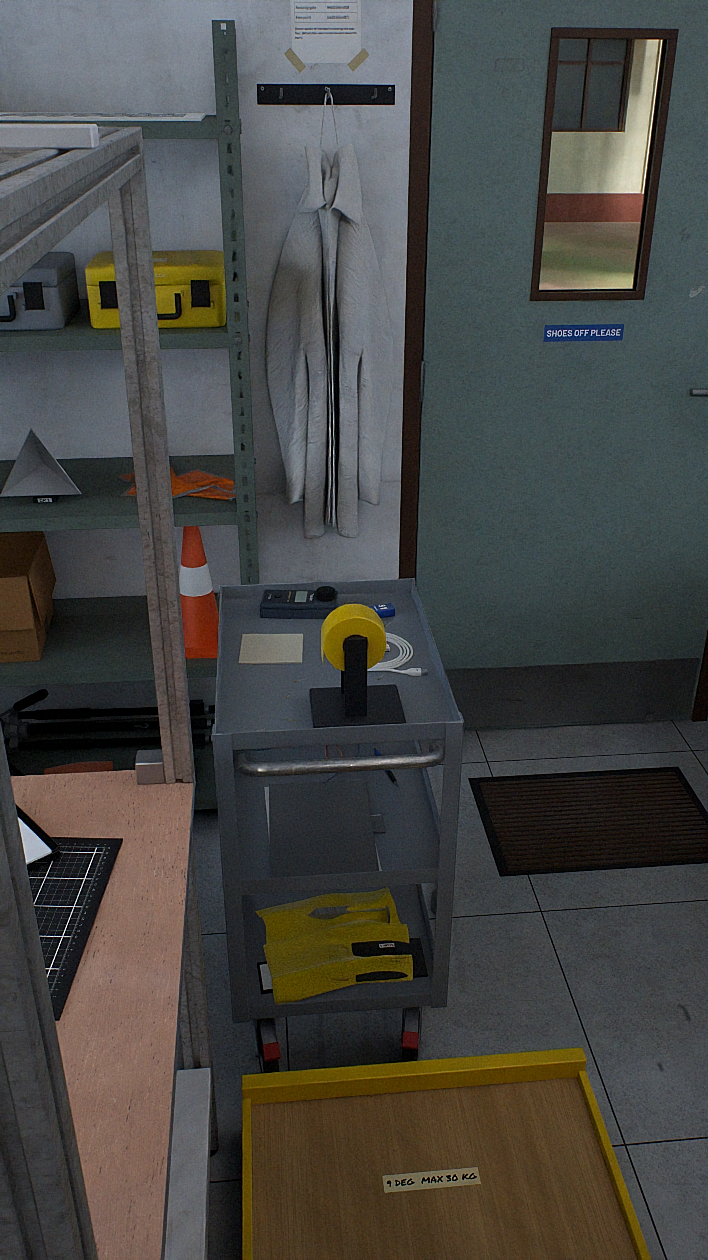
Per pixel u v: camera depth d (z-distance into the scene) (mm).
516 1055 1884
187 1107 1684
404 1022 1985
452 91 2286
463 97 2293
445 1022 2130
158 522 1321
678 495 2791
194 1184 1566
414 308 2488
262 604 2031
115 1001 1143
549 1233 1639
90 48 2177
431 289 2477
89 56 2184
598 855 2586
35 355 2453
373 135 2308
